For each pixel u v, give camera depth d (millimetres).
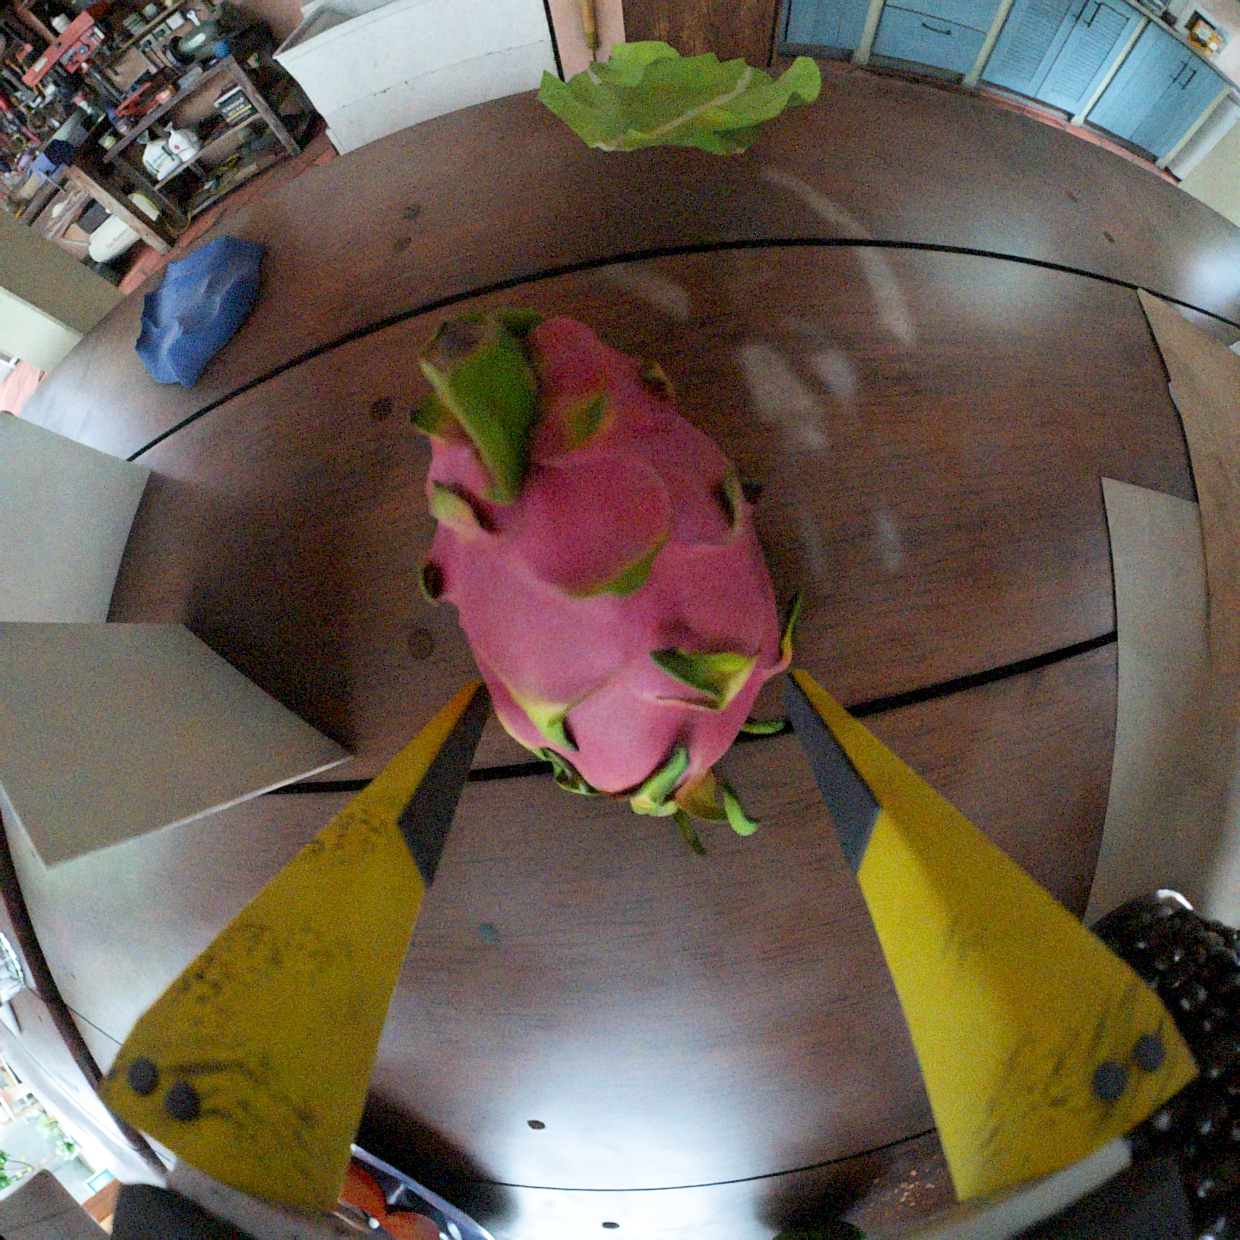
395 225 183
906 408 157
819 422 159
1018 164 161
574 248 172
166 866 168
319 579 170
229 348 186
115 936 169
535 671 84
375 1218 115
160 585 179
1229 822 123
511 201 178
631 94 115
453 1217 125
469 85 662
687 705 87
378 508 169
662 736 94
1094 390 150
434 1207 140
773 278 165
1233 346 137
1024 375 153
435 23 470
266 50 754
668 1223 133
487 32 527
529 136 182
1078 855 136
